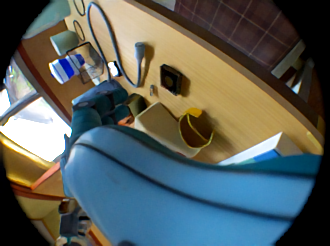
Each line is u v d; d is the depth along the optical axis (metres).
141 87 0.330
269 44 0.316
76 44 0.454
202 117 0.234
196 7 0.386
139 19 0.203
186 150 0.273
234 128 0.197
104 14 0.259
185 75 0.206
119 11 0.223
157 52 0.220
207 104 0.208
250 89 0.147
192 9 0.400
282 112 0.134
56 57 0.736
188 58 0.184
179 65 0.203
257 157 0.156
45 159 1.239
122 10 0.216
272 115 0.144
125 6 0.206
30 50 0.600
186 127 0.260
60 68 0.489
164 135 0.274
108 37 0.303
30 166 1.137
